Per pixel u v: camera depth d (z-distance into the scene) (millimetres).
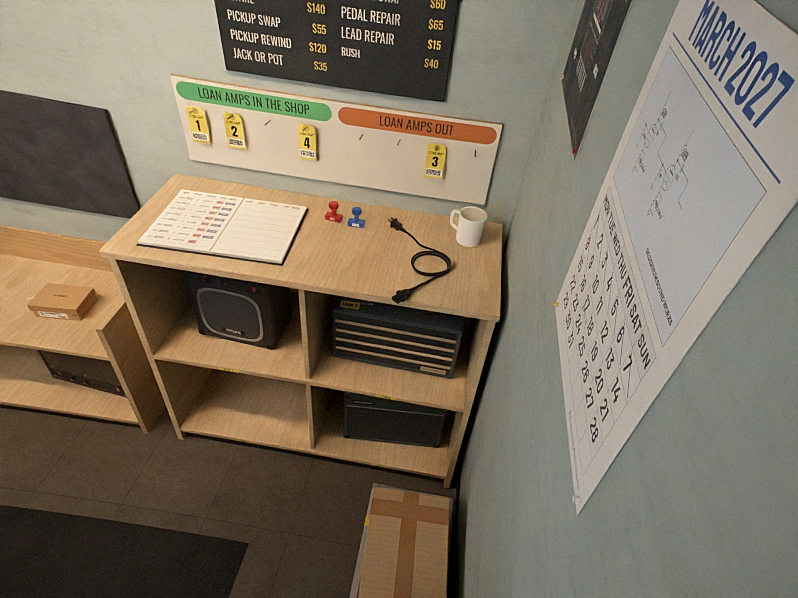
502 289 1603
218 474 1999
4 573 1738
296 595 1723
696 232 433
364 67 1408
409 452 2030
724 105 429
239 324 1735
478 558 1271
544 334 927
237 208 1606
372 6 1310
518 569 861
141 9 1429
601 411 579
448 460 1980
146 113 1628
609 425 550
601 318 627
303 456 2074
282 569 1775
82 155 1754
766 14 399
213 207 1600
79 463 2005
